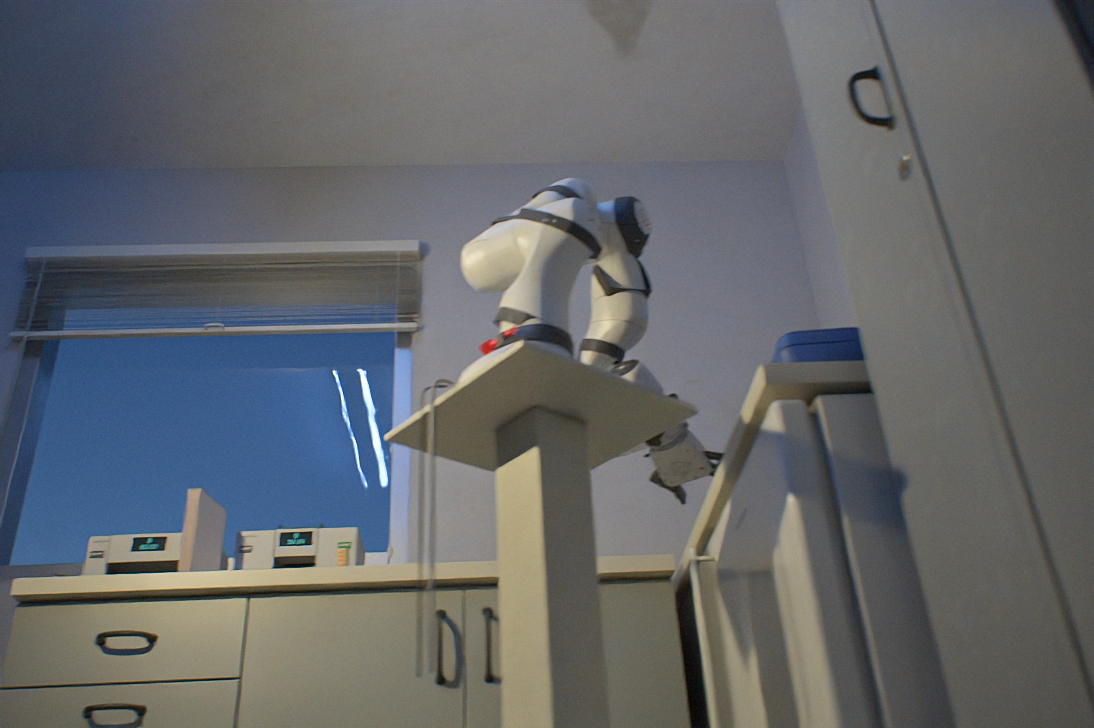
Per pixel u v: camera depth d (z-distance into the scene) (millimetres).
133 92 3077
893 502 1408
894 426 1370
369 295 3078
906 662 1294
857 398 1491
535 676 1363
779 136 3383
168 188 3315
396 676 2027
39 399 2990
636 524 2777
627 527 2772
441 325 3083
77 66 2982
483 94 3158
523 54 3033
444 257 3215
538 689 1351
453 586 2143
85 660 2020
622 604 2120
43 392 3018
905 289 1324
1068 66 946
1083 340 933
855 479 1424
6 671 2003
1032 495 1027
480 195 3350
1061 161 961
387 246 3151
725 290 3191
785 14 1810
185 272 3164
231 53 2972
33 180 3310
